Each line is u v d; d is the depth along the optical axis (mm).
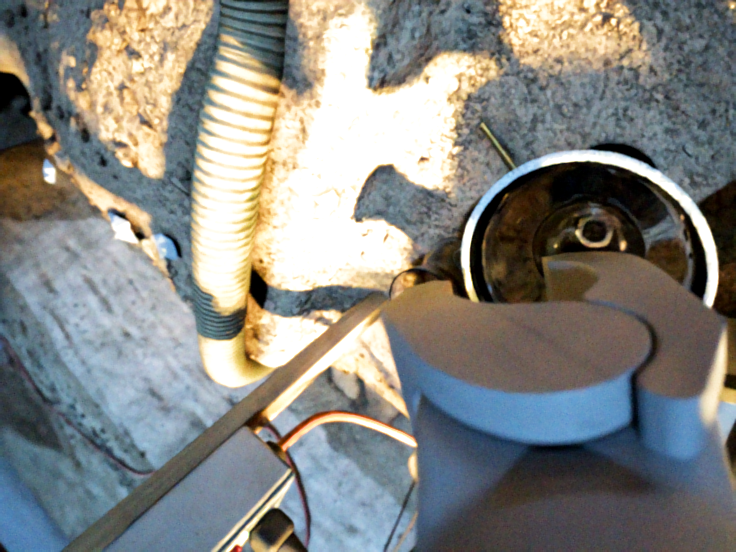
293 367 356
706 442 66
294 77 245
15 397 2161
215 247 289
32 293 1131
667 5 224
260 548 264
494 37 279
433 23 260
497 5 264
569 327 92
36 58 430
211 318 352
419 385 102
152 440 1027
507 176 184
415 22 248
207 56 246
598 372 73
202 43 242
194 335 1243
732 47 215
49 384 1209
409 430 1248
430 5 246
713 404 67
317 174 299
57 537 4441
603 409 71
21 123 2583
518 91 295
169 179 336
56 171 1307
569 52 267
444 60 288
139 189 394
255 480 267
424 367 93
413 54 265
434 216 381
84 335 1122
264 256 362
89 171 409
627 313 90
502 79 297
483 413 80
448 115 318
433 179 357
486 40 280
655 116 256
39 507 4319
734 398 207
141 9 242
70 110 369
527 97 294
